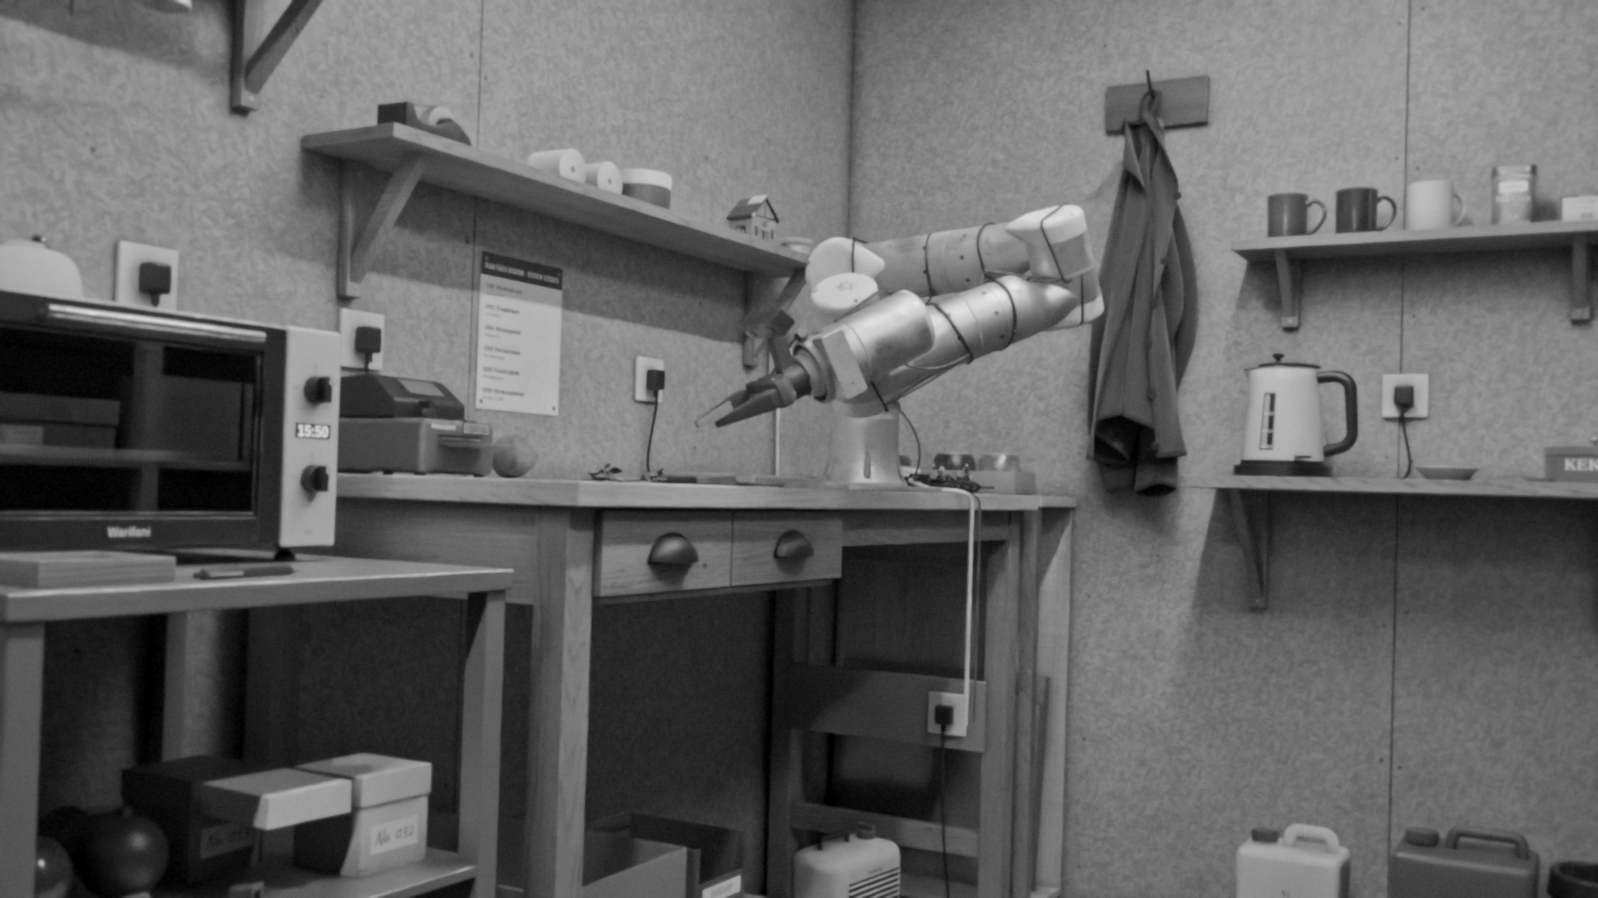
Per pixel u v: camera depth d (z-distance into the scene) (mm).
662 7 2803
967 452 3308
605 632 2684
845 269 2461
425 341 2269
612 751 2710
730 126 3022
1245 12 3024
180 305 1884
